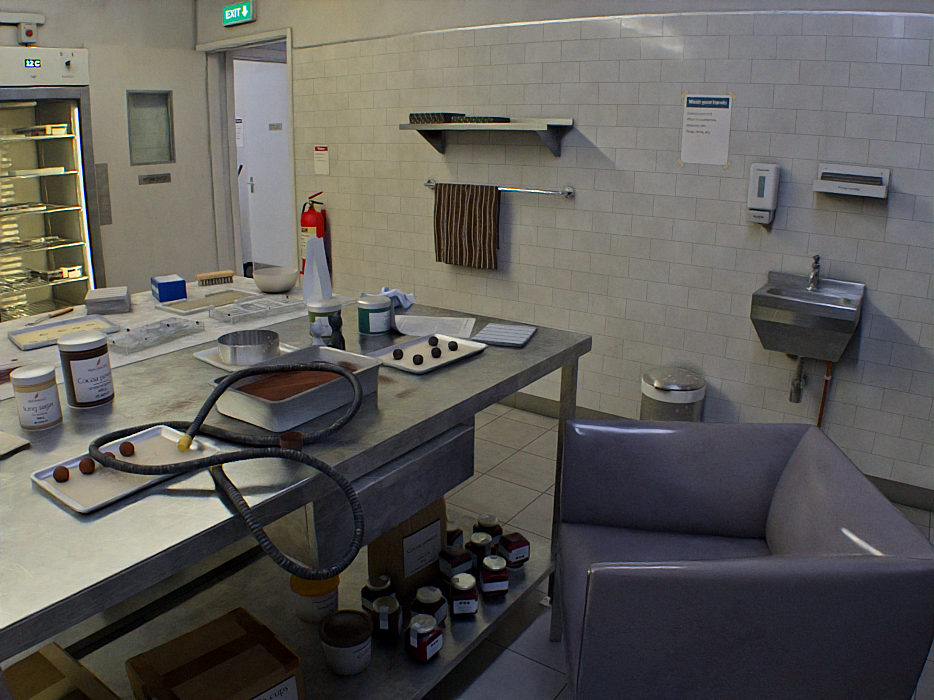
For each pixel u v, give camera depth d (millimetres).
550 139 3210
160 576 877
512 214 3524
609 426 1767
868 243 2602
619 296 3294
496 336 1848
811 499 1493
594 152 3190
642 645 1188
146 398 1400
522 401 3764
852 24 2427
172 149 4572
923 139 2388
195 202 4814
